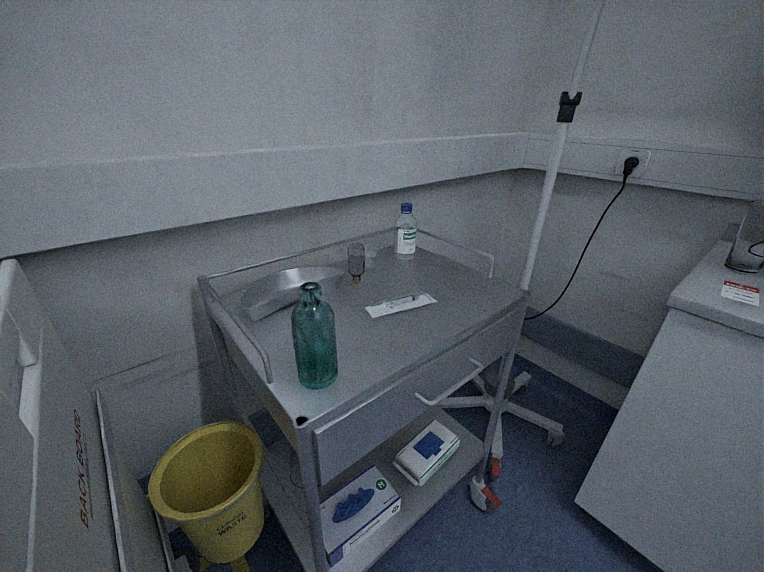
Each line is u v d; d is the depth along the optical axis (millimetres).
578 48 1210
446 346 643
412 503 929
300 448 482
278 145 808
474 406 1476
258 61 716
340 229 1019
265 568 1043
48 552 238
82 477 364
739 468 759
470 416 1566
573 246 1425
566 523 1169
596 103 1218
